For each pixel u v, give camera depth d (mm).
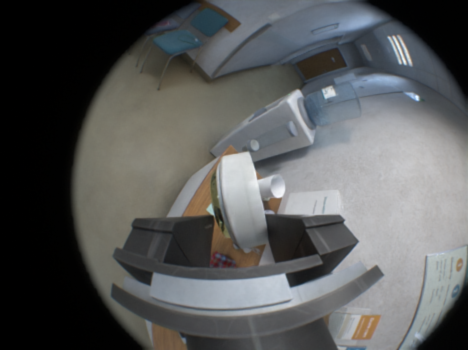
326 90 505
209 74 912
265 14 278
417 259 197
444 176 215
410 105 501
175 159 853
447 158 210
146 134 596
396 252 266
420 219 255
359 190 487
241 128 778
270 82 2061
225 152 454
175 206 615
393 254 269
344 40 1407
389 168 442
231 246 441
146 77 373
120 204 420
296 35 779
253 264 514
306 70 3440
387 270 252
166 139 766
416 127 409
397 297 170
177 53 334
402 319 98
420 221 252
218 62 778
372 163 515
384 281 237
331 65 2925
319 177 668
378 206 397
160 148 728
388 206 370
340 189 549
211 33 365
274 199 673
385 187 415
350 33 813
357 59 2226
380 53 931
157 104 614
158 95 590
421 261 181
